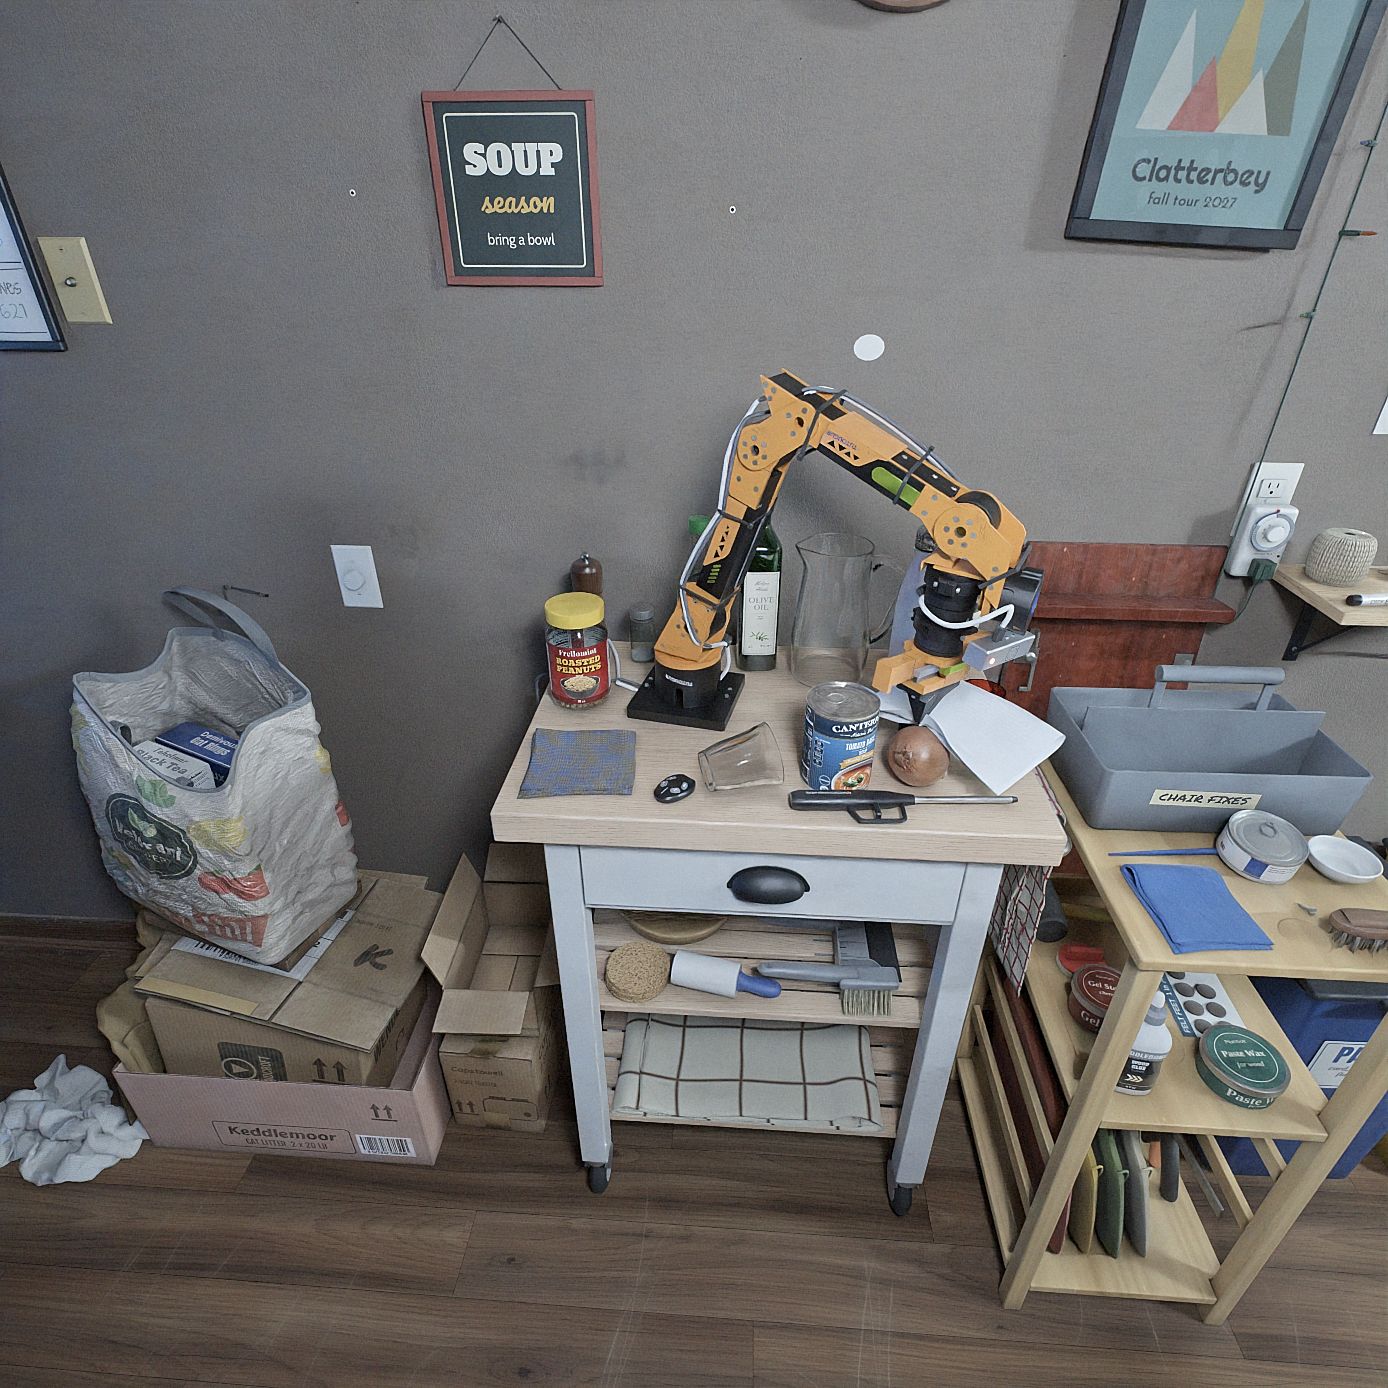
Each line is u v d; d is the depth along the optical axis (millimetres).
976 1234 1356
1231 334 1109
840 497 1259
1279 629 1320
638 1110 1346
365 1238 1350
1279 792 990
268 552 1371
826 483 1249
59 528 1374
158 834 1221
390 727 1538
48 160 1098
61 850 1763
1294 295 1081
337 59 1021
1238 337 1111
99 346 1218
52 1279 1298
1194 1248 1270
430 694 1494
